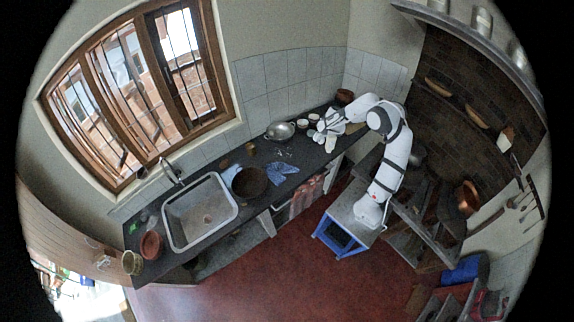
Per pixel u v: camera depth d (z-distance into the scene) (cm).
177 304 99.1
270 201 88.7
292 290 119.1
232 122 108.3
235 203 88.4
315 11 73.5
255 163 107.2
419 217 94.1
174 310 93.2
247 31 64.4
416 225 90.7
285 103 121.5
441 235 78.5
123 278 76.9
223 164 103.9
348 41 110.7
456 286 53.8
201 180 100.6
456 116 65.2
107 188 61.6
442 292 67.3
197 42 62.3
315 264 134.5
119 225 73.3
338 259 128.0
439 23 18.4
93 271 41.8
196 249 70.3
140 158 75.1
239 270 132.5
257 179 97.2
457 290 48.4
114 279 66.4
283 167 103.4
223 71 81.5
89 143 43.9
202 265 119.4
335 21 87.9
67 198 27.4
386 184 56.4
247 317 100.5
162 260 63.5
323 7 72.9
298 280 125.3
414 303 77.2
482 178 55.5
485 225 50.2
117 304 66.6
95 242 44.0
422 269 97.1
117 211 67.6
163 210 84.8
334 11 79.4
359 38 99.9
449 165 87.5
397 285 104.8
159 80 58.3
